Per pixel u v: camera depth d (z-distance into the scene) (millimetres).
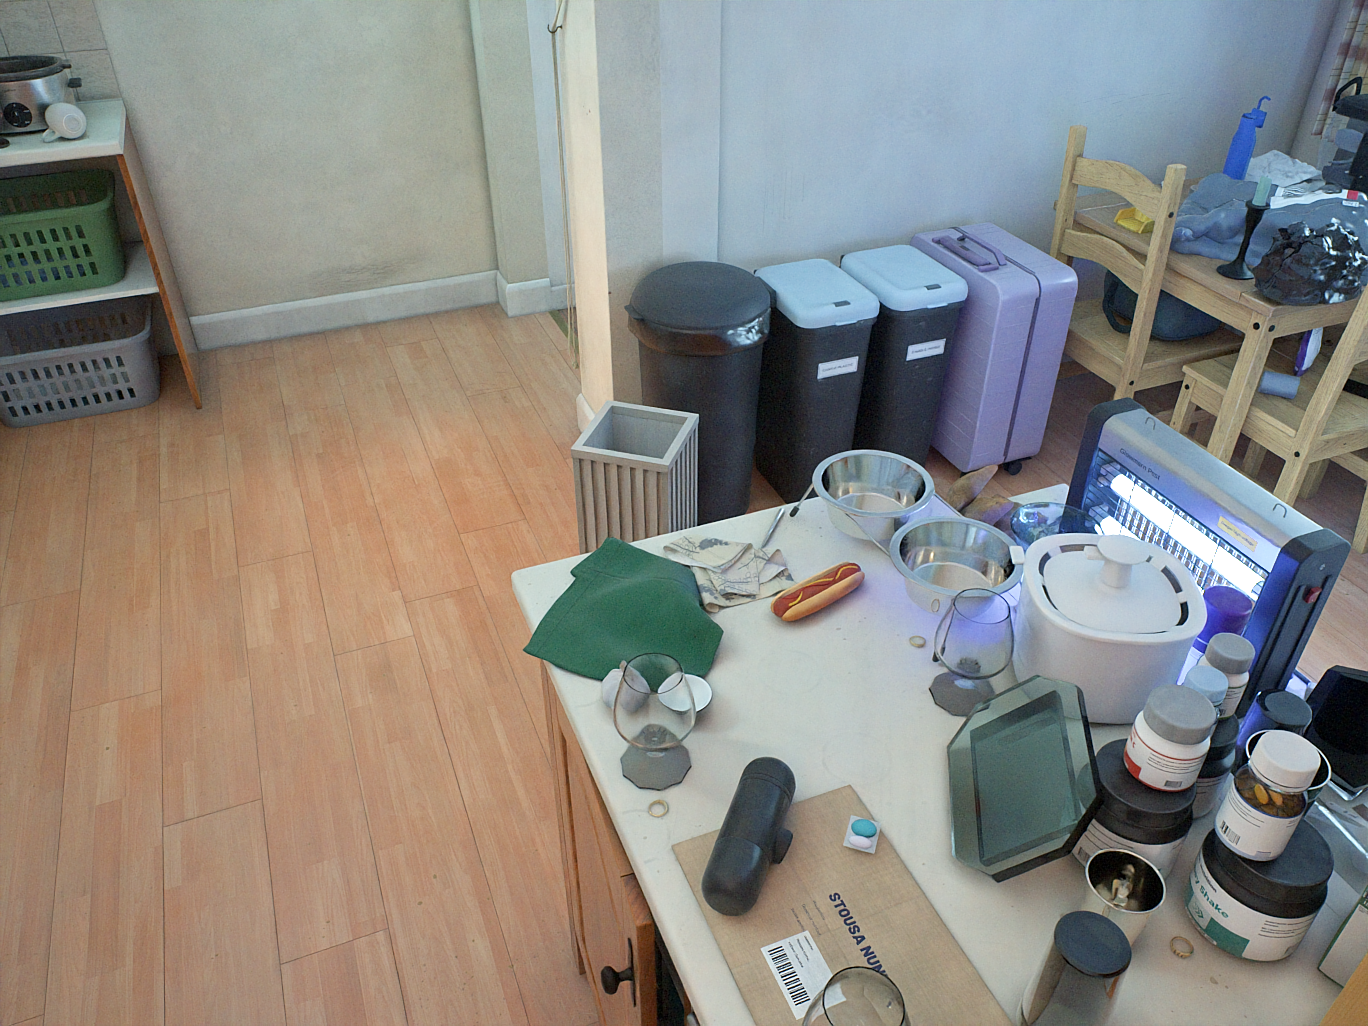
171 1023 1878
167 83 3486
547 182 3993
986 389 3006
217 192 3724
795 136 2914
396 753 2384
